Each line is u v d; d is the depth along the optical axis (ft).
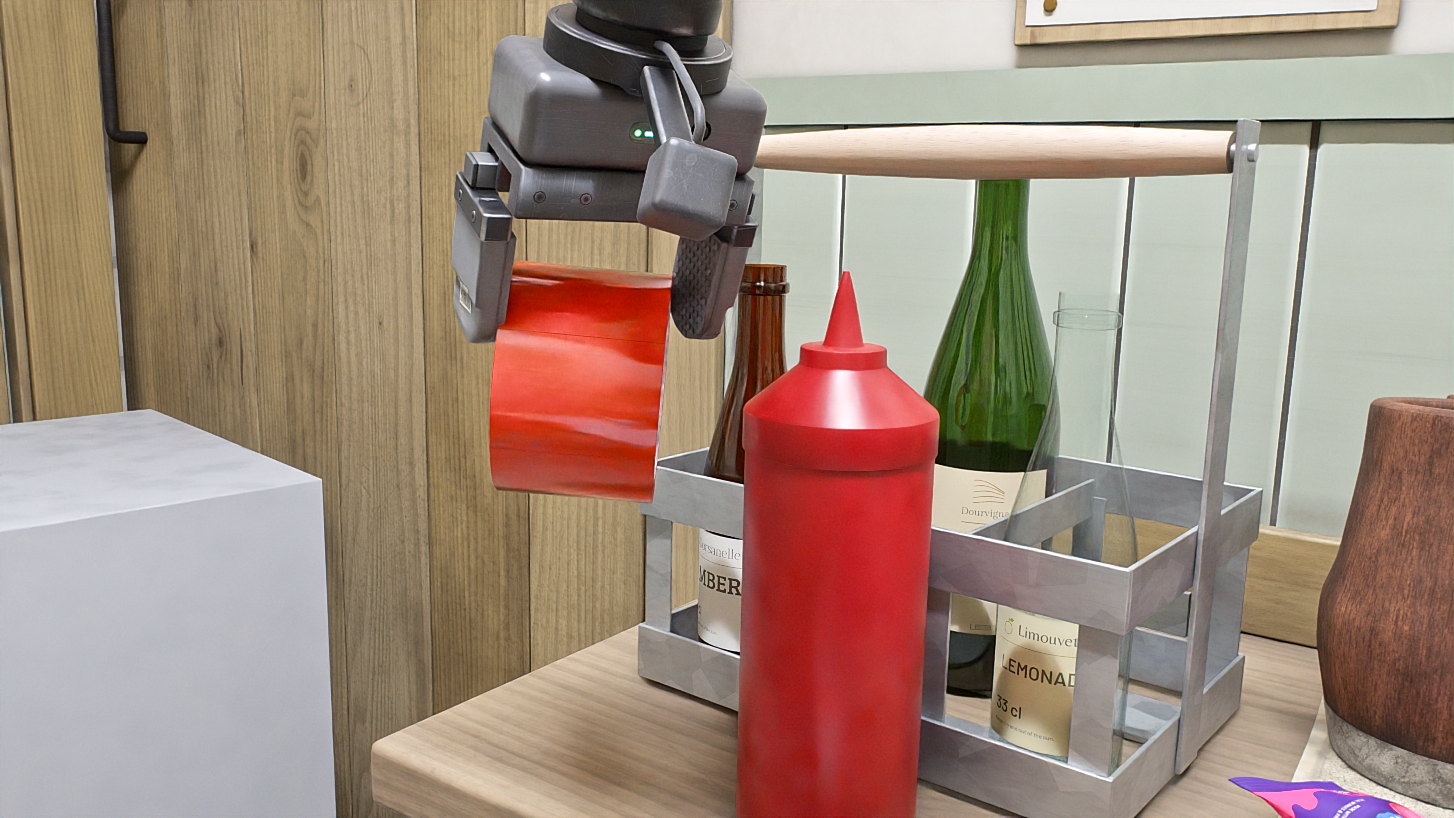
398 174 4.599
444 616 4.803
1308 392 2.431
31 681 3.404
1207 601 1.834
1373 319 2.346
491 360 4.448
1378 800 1.583
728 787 1.815
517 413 1.522
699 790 1.804
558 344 1.522
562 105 1.371
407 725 5.037
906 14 2.818
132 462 4.096
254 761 3.911
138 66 5.503
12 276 5.371
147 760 3.667
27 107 5.310
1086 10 2.549
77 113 5.488
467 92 4.329
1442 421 1.712
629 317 1.546
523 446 1.543
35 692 3.416
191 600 3.689
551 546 4.403
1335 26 2.291
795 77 2.981
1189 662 1.812
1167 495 2.139
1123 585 1.585
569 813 1.730
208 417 5.572
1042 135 1.858
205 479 3.892
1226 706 2.042
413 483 4.799
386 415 4.837
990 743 1.742
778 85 3.012
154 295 5.691
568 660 2.283
